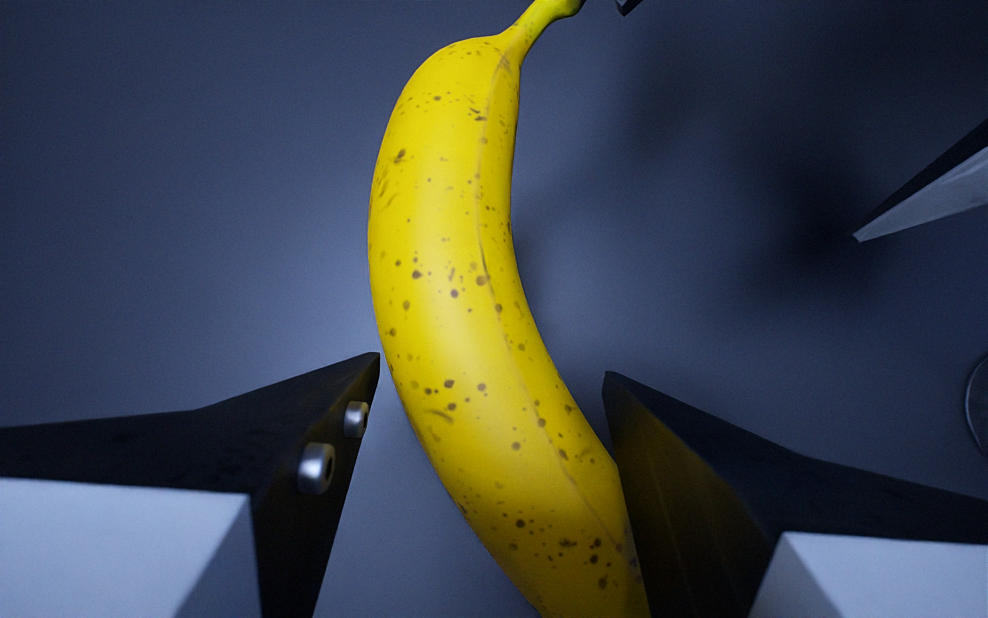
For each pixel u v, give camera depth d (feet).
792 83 0.946
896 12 0.964
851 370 0.861
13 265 0.925
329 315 0.897
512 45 0.383
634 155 0.931
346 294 0.902
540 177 0.928
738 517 0.176
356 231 0.920
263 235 0.923
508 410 0.294
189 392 0.881
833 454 0.840
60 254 0.926
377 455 0.857
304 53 0.979
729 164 0.924
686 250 0.900
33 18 1.005
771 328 0.875
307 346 0.889
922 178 0.336
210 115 0.963
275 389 0.249
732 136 0.932
